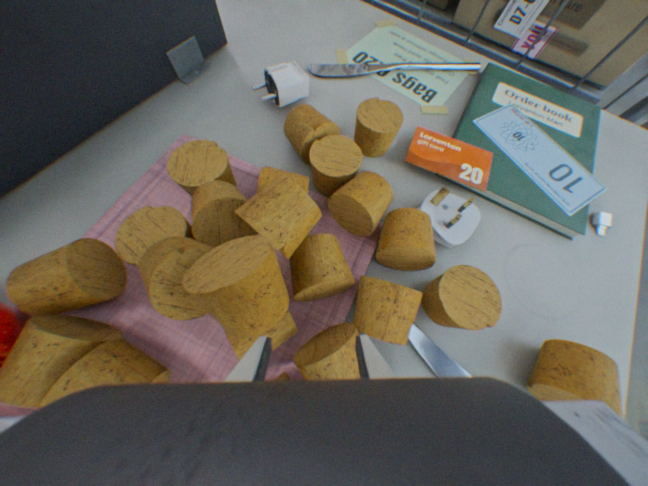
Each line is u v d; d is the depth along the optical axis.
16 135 0.195
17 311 0.156
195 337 0.178
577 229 0.229
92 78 0.215
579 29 0.368
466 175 0.243
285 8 0.352
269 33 0.327
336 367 0.138
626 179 0.277
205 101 0.272
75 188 0.220
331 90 0.295
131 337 0.175
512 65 0.429
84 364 0.131
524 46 0.413
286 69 0.248
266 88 0.274
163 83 0.267
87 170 0.228
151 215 0.171
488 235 0.235
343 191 0.187
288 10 0.351
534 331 0.203
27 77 0.184
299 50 0.319
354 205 0.185
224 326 0.123
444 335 0.196
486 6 0.378
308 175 0.245
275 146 0.256
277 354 0.178
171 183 0.225
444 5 0.447
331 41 0.331
